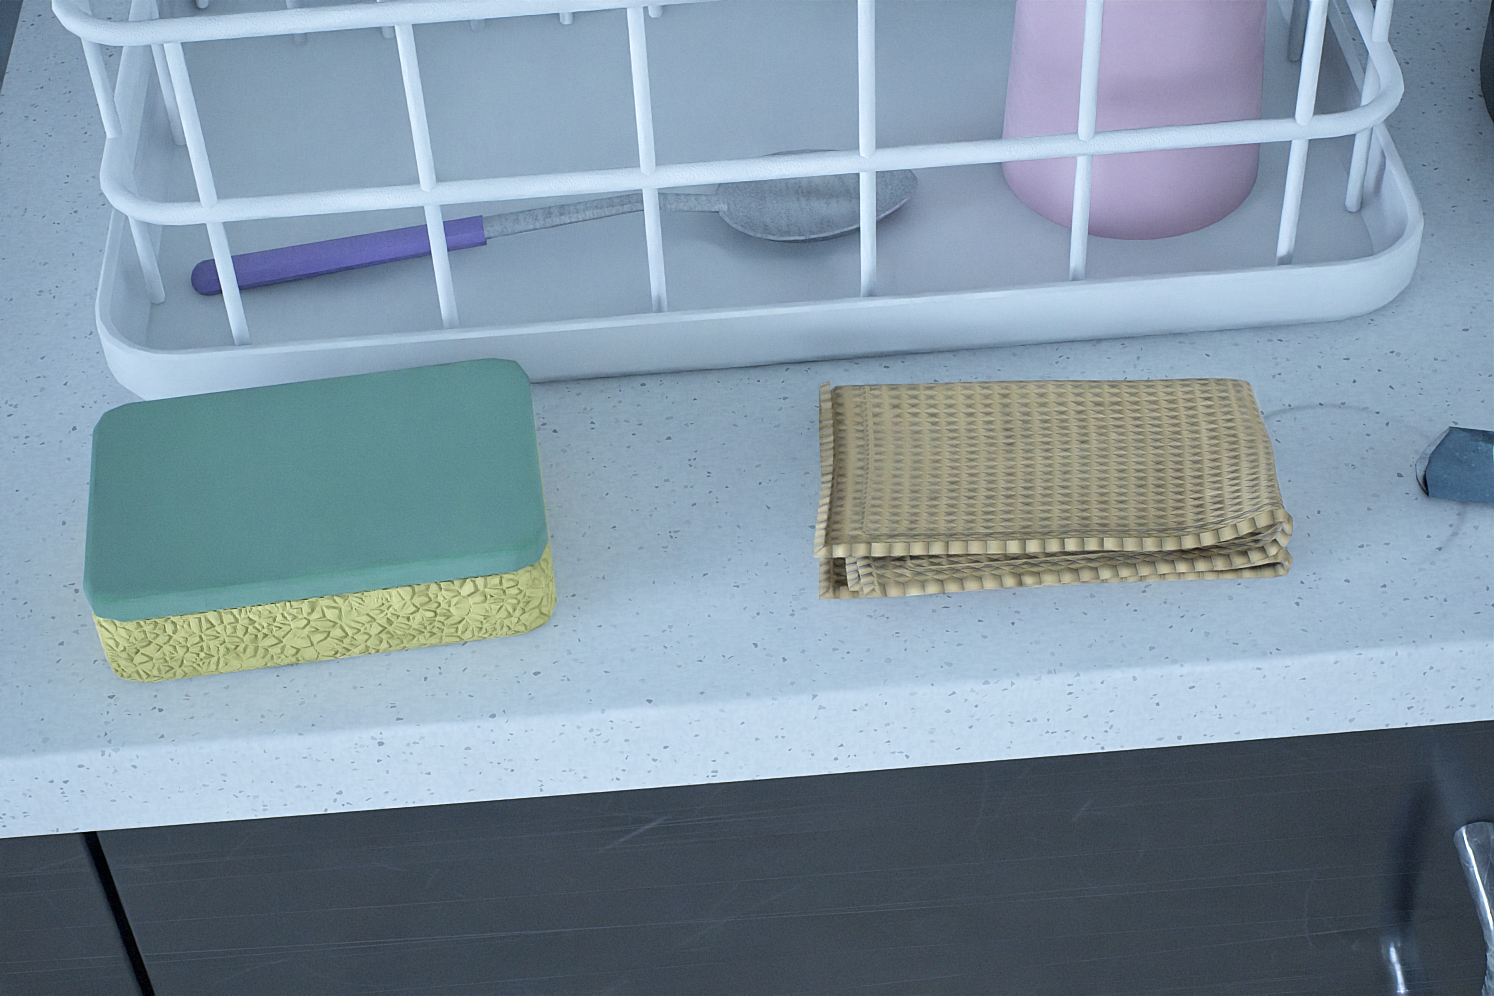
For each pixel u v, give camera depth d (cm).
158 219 64.3
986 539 61.5
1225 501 61.7
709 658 60.9
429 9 60.4
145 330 69.7
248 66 78.5
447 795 61.5
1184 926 70.9
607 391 67.9
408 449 61.9
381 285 70.7
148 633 59.6
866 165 64.5
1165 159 68.9
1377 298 67.8
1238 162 70.3
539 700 60.2
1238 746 65.4
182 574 59.2
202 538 60.0
